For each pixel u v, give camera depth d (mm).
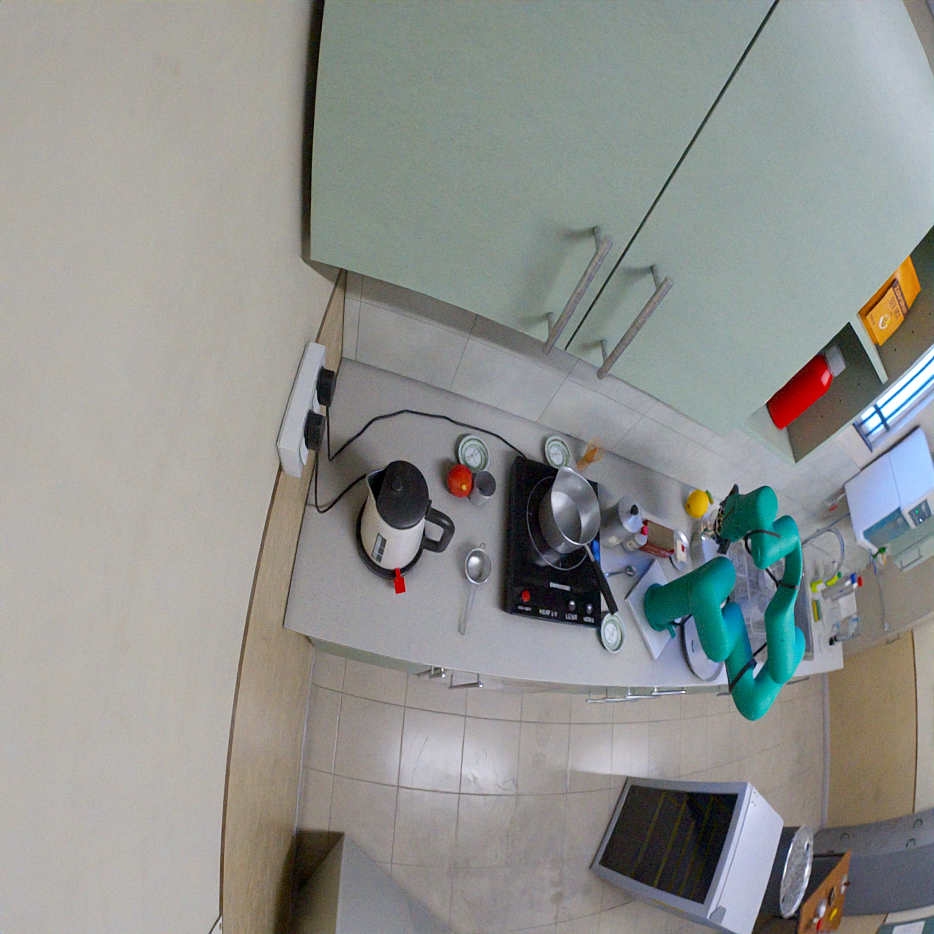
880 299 427
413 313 952
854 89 163
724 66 229
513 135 342
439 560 995
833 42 144
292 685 1041
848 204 264
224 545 400
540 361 1035
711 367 540
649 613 1124
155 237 167
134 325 169
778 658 712
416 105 323
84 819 114
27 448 90
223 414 346
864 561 1895
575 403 1148
